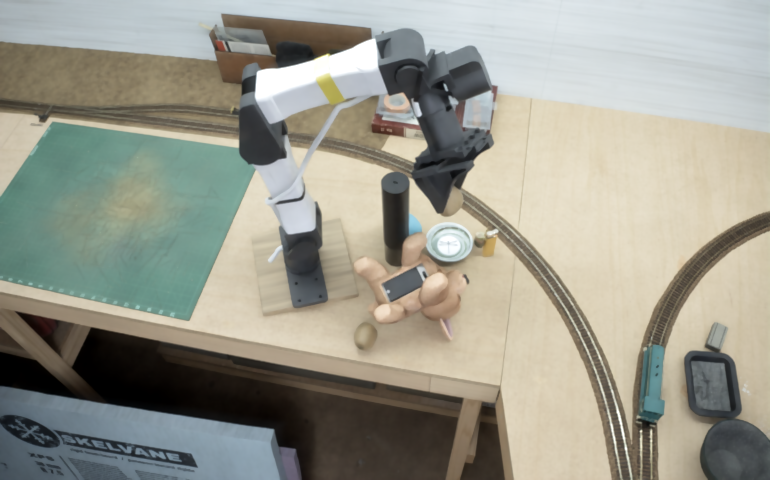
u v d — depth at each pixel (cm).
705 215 135.2
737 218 134.5
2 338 179.7
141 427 161.1
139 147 151.0
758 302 122.8
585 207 137.3
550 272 127.3
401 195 111.9
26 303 131.7
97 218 139.3
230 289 128.4
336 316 124.3
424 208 138.4
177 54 168.7
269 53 152.3
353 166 145.8
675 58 138.3
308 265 125.6
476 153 99.6
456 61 89.4
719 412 108.2
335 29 151.0
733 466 104.6
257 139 94.0
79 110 158.7
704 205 136.8
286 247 123.8
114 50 171.9
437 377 117.8
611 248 131.2
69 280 130.4
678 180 140.9
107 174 146.6
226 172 145.6
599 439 109.0
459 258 128.2
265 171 102.4
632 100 150.5
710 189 139.2
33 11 165.3
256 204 140.5
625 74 144.9
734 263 128.1
